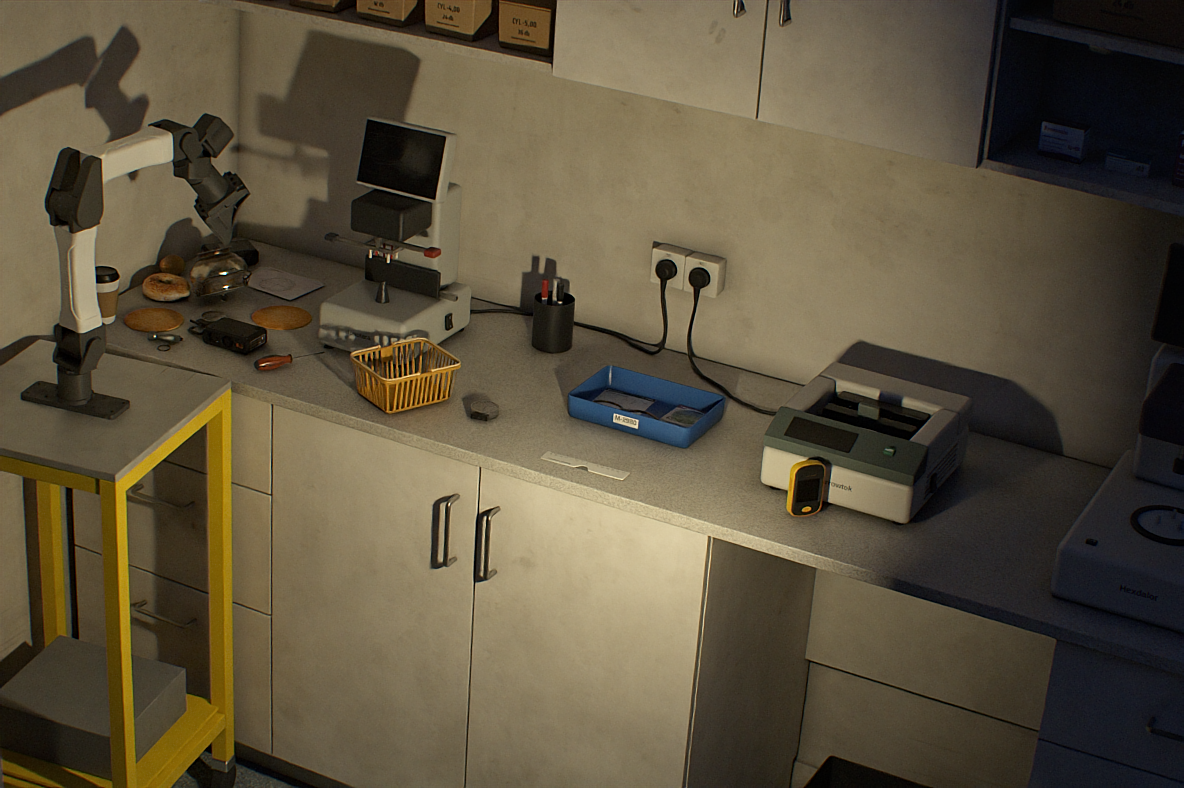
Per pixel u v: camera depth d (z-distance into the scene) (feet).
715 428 13.627
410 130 14.002
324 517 13.904
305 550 14.074
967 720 14.587
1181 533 11.997
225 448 13.824
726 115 13.913
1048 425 13.595
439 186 13.962
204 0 14.229
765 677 14.202
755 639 13.822
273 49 15.372
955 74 11.958
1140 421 11.757
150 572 14.828
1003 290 13.434
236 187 13.567
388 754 14.347
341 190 15.509
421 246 14.336
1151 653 11.483
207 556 14.503
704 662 13.076
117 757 13.289
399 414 13.526
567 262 14.838
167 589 14.787
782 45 12.383
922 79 12.059
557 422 13.564
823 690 15.043
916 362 13.879
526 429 13.449
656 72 12.814
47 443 12.771
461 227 15.141
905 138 12.227
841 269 13.905
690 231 14.320
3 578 14.578
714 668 13.264
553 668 13.456
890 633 14.489
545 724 13.637
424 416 13.522
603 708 13.381
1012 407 13.670
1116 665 11.657
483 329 14.776
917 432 12.717
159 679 14.233
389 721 14.241
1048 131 12.167
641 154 14.294
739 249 14.197
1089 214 13.003
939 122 12.099
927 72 12.031
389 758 14.355
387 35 13.662
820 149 13.690
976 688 14.322
